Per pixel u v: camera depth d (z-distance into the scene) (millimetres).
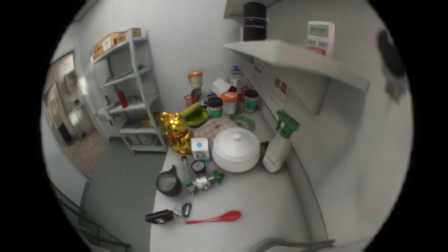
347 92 158
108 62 775
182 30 820
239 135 411
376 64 54
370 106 97
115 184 966
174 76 1115
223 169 435
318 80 206
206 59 1043
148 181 1139
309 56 79
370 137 98
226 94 714
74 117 1158
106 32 522
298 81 209
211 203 325
